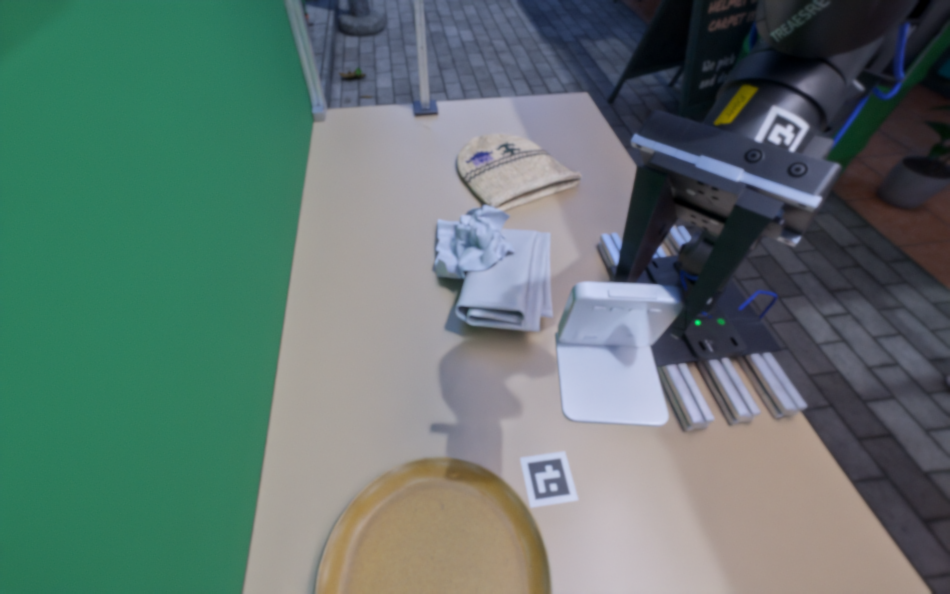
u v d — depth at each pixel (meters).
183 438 0.395
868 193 2.129
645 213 0.273
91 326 0.303
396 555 0.493
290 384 0.634
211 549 0.425
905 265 1.825
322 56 2.816
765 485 0.552
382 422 0.599
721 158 0.244
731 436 0.591
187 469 0.397
